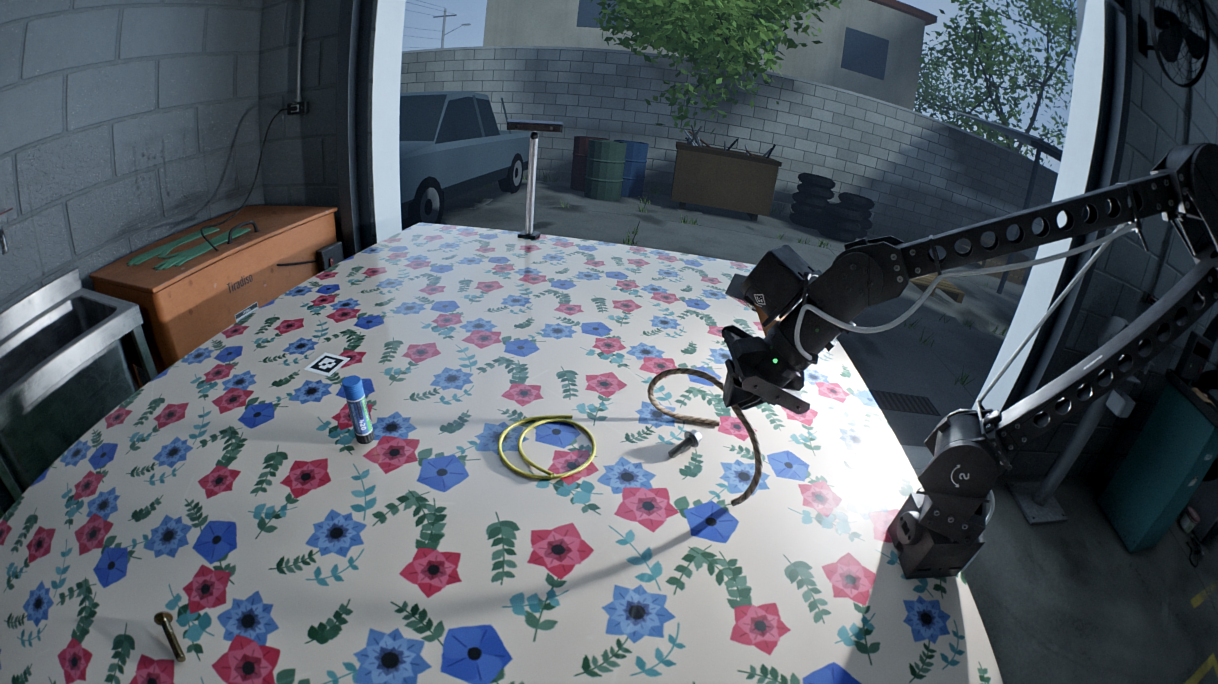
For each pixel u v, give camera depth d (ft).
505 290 3.361
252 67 4.164
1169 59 1.752
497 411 2.075
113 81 2.165
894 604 1.241
